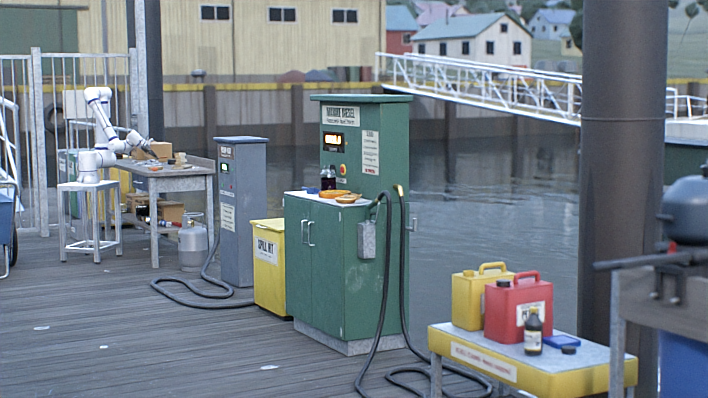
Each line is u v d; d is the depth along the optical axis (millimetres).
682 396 3477
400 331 5946
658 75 4705
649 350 4864
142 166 9103
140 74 10383
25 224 11354
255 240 6950
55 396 5124
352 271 5741
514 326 4470
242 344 6101
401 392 5139
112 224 10899
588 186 4845
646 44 4651
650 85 4685
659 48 4690
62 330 6487
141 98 10415
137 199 9507
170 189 8664
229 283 7943
